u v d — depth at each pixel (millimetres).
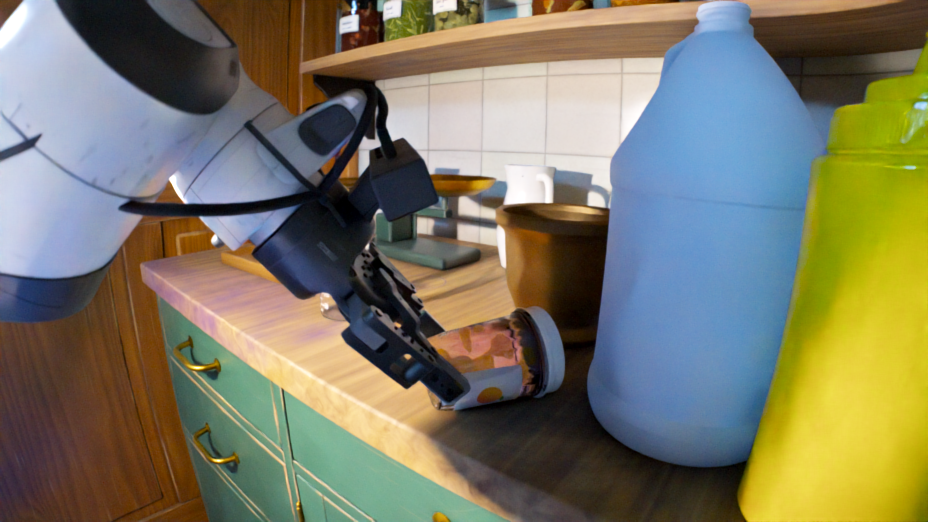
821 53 521
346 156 252
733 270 229
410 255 793
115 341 819
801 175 210
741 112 222
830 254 168
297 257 267
